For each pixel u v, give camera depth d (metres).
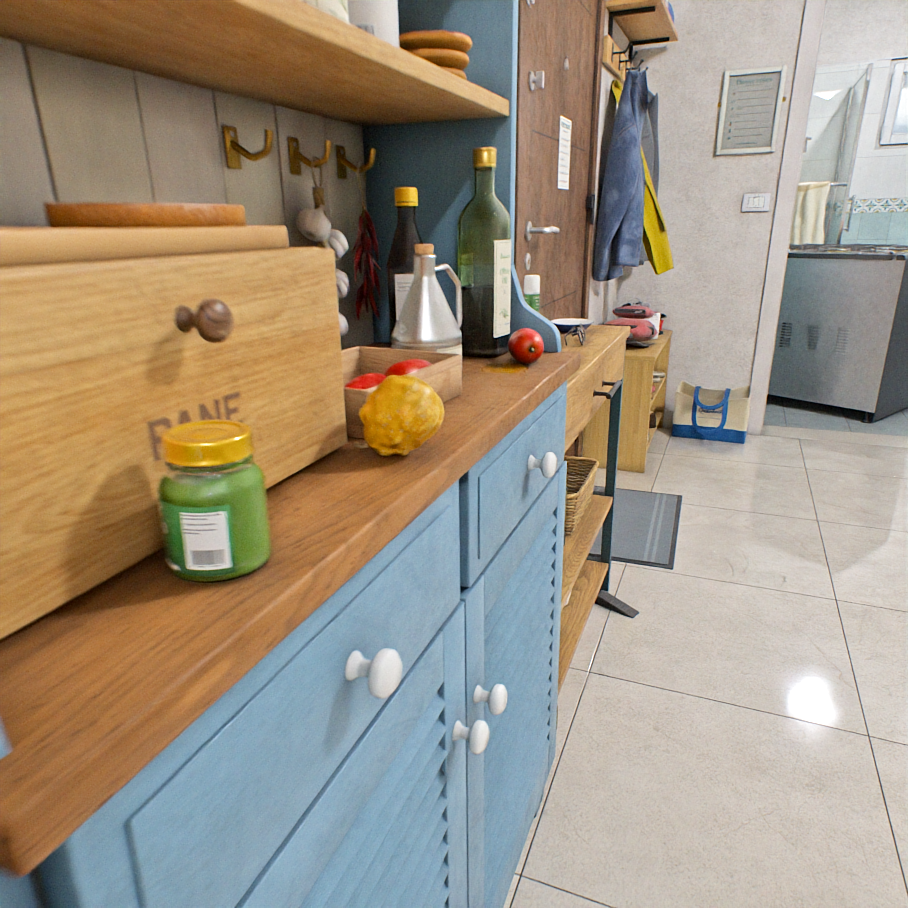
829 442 3.447
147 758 0.302
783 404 4.143
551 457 0.877
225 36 0.548
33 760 0.271
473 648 0.767
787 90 3.099
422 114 0.956
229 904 0.394
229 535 0.385
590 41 2.463
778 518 2.598
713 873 1.211
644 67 3.271
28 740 0.282
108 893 0.309
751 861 1.234
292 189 0.921
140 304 0.392
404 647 0.578
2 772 0.266
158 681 0.315
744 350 3.483
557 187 2.272
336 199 1.022
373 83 0.736
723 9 3.096
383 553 0.527
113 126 0.659
